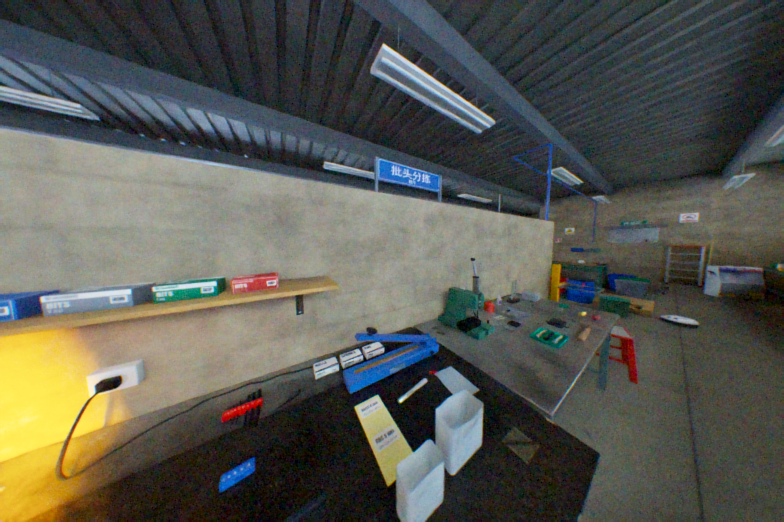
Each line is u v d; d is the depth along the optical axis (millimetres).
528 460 431
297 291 569
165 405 576
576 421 1095
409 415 544
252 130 2624
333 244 834
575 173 4289
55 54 1411
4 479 399
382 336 705
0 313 348
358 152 2839
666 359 1668
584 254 4554
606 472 853
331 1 1208
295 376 704
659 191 4788
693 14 1284
